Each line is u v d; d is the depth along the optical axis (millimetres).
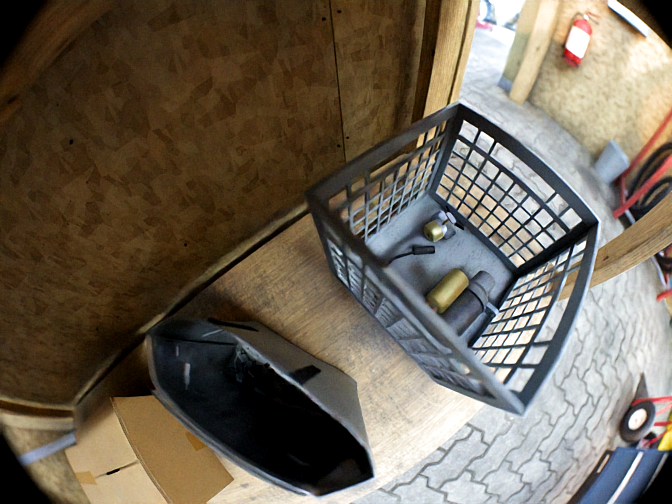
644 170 478
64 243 181
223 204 422
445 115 310
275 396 380
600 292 563
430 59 342
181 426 308
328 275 491
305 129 416
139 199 274
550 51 715
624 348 409
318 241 527
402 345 391
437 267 473
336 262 390
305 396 379
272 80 291
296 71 301
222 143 323
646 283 487
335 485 153
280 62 272
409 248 497
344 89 389
